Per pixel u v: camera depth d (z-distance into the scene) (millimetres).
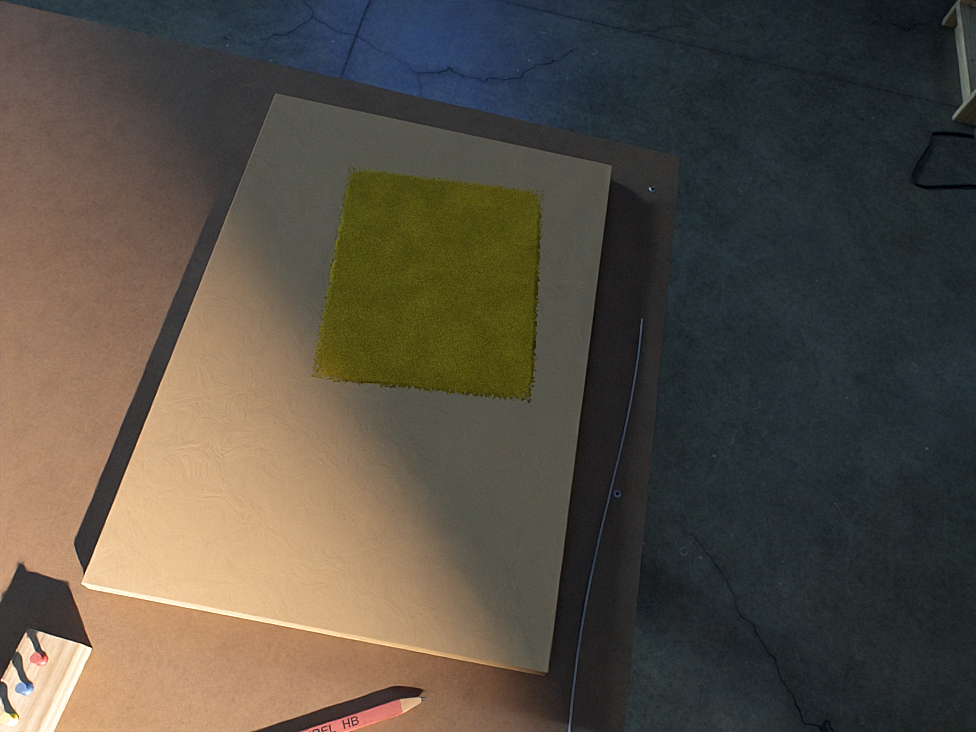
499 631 694
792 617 1667
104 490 726
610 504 779
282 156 888
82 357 779
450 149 922
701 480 1778
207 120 924
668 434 1818
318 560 701
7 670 627
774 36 2453
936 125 2368
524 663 684
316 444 747
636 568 754
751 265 2057
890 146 2306
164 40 969
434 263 848
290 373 776
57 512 713
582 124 2200
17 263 815
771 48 2428
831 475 1822
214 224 864
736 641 1632
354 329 802
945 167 2296
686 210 2111
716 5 2484
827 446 1854
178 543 693
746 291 2019
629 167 970
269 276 820
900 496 1820
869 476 1833
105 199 861
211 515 707
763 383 1907
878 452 1863
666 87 2301
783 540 1739
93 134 896
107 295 812
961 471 1867
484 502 743
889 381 1953
